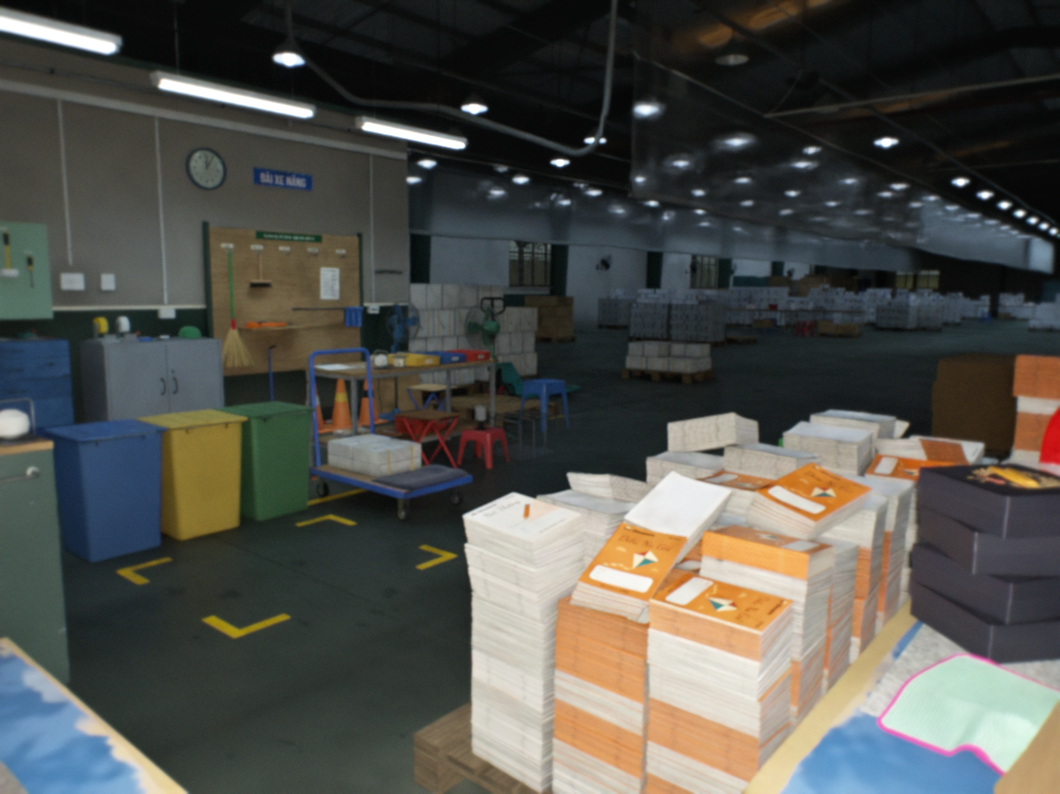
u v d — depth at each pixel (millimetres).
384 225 8021
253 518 4432
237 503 4294
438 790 2055
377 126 6553
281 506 4519
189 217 6437
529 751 1869
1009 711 1088
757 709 1481
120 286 6068
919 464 2500
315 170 7324
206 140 6486
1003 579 1219
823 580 1696
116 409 5679
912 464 2506
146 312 6241
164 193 6261
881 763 972
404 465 4771
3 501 2347
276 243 6963
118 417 5696
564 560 1820
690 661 1561
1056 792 705
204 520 4156
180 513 4053
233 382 6884
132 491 3838
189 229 6447
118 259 6037
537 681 1827
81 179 5781
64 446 3732
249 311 6823
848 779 939
